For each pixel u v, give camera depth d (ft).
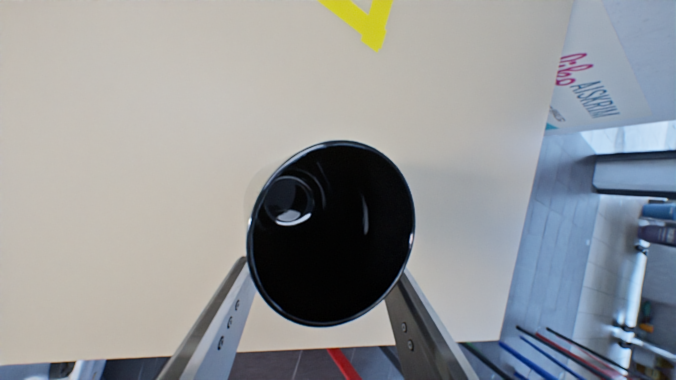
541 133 1.218
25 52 0.376
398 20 0.730
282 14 0.562
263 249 0.408
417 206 0.818
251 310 0.567
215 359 0.203
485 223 1.023
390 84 0.730
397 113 0.750
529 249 6.018
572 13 1.899
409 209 0.320
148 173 0.458
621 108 2.699
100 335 0.439
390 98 0.733
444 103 0.853
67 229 0.410
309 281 0.363
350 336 0.713
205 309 0.226
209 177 0.508
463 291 0.975
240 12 0.519
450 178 0.894
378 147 0.722
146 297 0.468
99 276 0.433
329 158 0.392
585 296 8.152
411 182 0.797
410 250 0.317
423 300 0.274
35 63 0.382
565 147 6.686
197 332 0.198
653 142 11.344
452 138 0.885
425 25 0.785
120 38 0.428
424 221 0.839
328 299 0.315
